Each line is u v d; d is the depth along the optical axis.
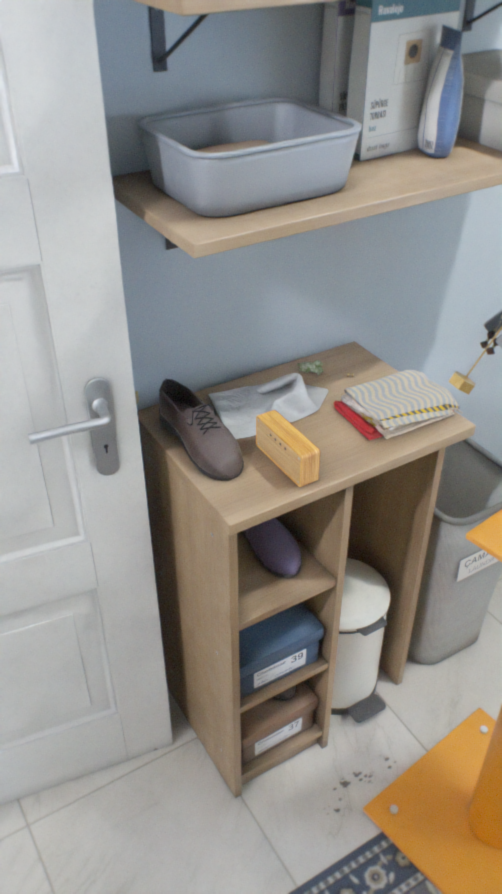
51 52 0.994
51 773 1.838
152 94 1.284
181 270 1.488
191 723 1.991
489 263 1.937
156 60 1.255
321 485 1.393
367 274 1.743
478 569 1.942
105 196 1.123
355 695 1.998
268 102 1.334
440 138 1.362
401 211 1.698
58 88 1.020
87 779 1.893
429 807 1.819
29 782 1.826
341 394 1.625
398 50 1.302
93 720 1.789
